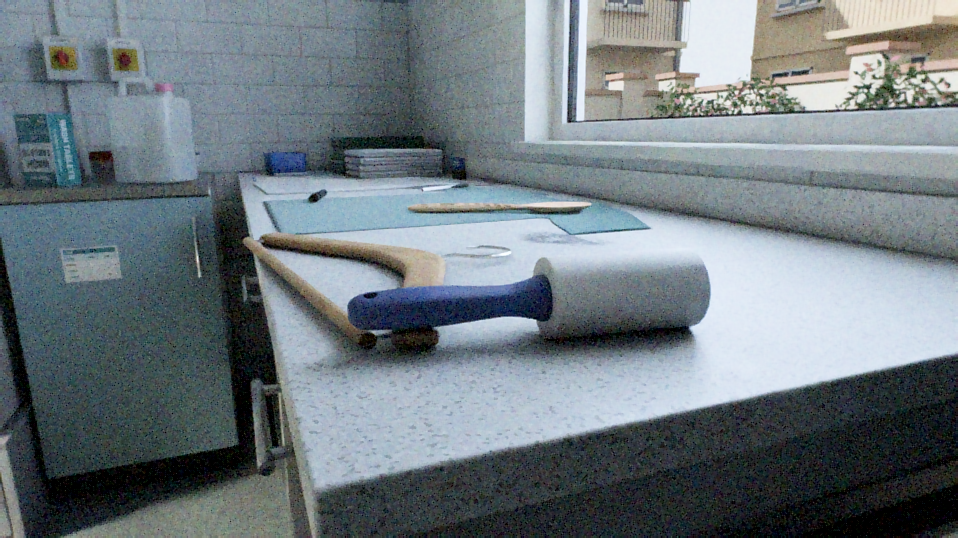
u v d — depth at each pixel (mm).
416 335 358
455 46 1841
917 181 634
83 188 1559
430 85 2098
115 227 1611
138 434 1744
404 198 1198
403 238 752
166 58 2019
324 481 227
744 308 440
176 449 1792
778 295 473
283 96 2174
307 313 440
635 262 372
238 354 2310
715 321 411
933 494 533
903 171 622
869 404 328
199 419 1797
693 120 1036
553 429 264
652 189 1012
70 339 1629
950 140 669
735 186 844
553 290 361
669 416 278
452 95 1905
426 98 2153
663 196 988
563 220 876
